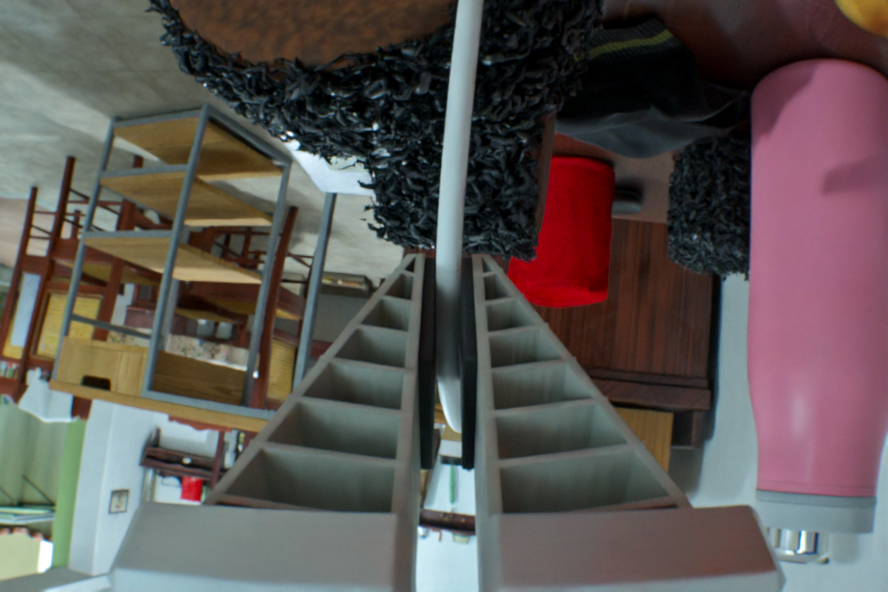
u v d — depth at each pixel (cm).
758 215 30.6
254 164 255.0
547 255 43.7
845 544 25.3
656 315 91.3
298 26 14.9
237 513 6.7
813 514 25.9
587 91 33.0
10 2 163.9
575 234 43.6
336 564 6.2
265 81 15.2
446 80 15.2
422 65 14.5
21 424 716.0
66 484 499.4
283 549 6.3
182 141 239.1
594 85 33.2
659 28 29.5
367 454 9.2
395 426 8.9
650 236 93.6
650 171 46.0
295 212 322.7
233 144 237.4
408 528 6.8
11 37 183.1
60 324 271.1
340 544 6.4
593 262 43.5
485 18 13.8
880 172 27.7
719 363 90.8
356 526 6.6
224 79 17.1
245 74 15.9
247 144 253.8
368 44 14.5
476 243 25.8
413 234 25.9
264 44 15.0
